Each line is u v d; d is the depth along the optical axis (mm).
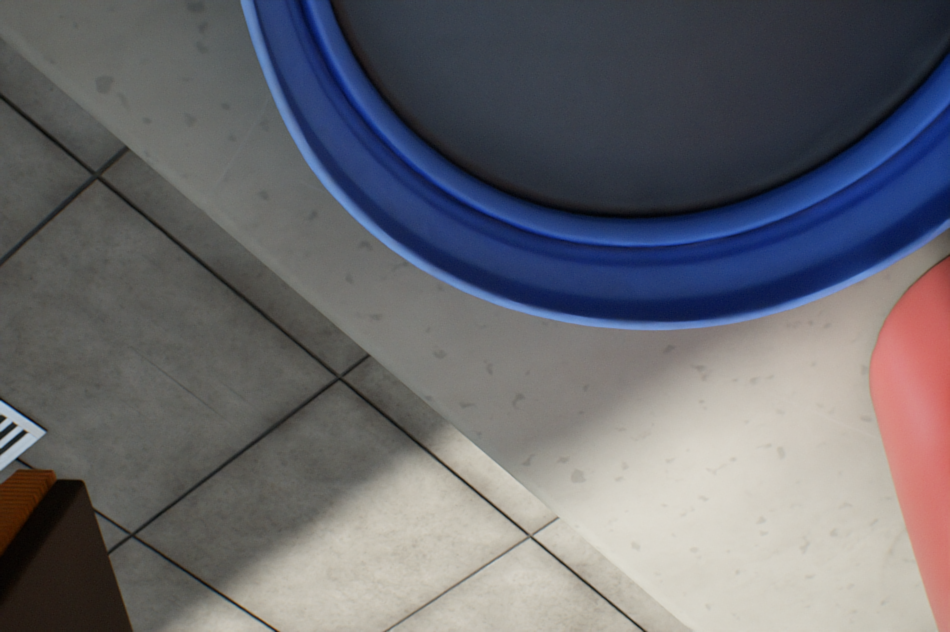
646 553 357
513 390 319
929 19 267
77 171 1008
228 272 1075
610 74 267
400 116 269
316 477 1216
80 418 1151
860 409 333
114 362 1118
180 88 265
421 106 269
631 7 258
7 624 63
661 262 284
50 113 978
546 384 319
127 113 267
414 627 1351
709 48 265
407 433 1199
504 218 276
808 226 282
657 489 343
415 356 310
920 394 281
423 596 1325
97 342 1104
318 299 299
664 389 323
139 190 1023
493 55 262
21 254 1047
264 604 1311
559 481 338
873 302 313
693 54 265
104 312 1087
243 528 1247
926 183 271
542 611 1354
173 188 1025
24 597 65
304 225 286
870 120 280
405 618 1346
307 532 1257
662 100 271
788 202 282
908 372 291
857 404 332
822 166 283
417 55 262
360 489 1230
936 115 270
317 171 241
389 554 1285
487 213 275
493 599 1336
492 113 271
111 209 1030
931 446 269
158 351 1115
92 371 1122
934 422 271
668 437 333
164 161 274
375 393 1164
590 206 287
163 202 1031
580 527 350
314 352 1131
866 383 328
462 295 301
